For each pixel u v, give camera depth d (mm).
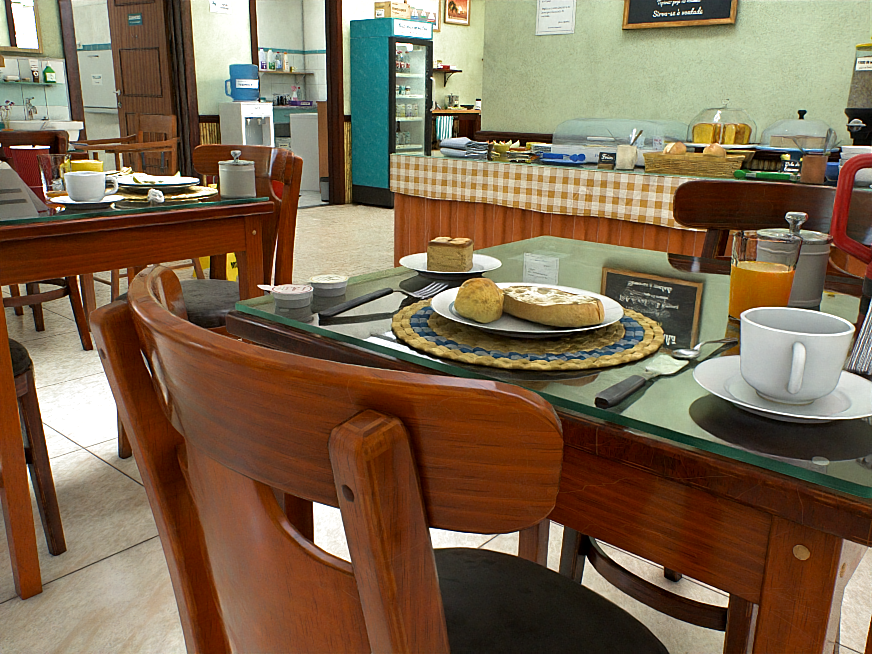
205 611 702
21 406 1664
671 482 595
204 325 1978
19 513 1580
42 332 3440
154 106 6520
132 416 613
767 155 3182
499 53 3956
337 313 836
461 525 423
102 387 2807
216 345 449
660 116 3464
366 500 386
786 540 541
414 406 396
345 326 841
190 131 6347
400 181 3554
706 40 3268
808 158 2418
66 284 3165
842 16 2926
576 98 3720
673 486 594
